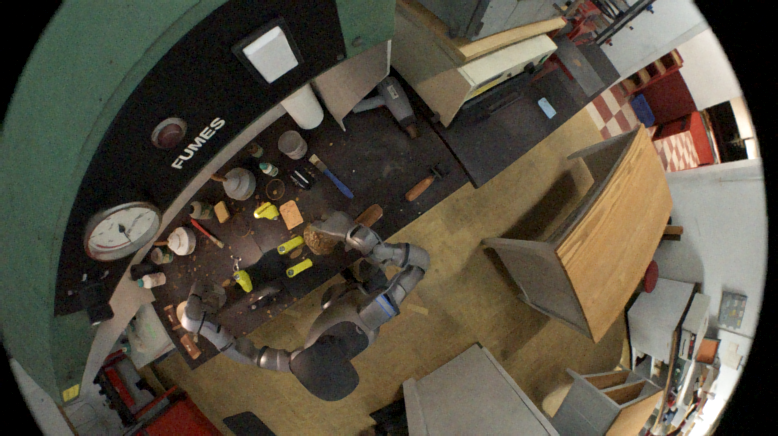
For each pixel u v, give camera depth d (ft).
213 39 0.224
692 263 2.895
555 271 3.046
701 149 4.518
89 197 0.226
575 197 5.525
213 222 2.712
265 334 5.738
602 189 2.672
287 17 0.274
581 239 2.633
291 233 2.697
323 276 2.701
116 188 0.285
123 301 2.095
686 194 2.713
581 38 2.414
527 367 5.649
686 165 5.267
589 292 2.644
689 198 2.622
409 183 2.665
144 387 4.900
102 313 0.365
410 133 2.539
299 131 2.671
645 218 2.592
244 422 5.825
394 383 5.711
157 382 5.218
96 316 0.336
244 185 2.498
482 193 5.577
